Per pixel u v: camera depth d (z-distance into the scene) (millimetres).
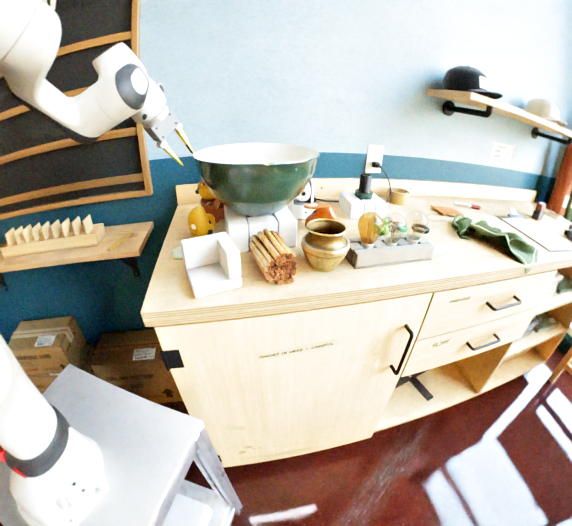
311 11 748
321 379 743
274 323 593
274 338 617
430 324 737
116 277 1086
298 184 622
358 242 698
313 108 938
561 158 1323
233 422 767
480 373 1209
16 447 231
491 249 799
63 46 581
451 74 852
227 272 552
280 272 579
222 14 697
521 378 1404
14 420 225
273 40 781
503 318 848
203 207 747
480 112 864
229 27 727
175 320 526
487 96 842
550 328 1233
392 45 858
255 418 779
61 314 1097
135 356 1095
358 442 1148
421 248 688
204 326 554
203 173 593
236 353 615
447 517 826
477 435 1134
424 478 986
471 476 964
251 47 780
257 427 810
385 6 770
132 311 1191
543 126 970
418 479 985
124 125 795
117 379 1099
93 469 346
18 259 740
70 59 615
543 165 1317
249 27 741
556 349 1580
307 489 965
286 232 707
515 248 800
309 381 735
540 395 1282
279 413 791
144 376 1126
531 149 1238
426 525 811
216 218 830
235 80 828
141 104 445
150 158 891
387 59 886
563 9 782
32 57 209
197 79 795
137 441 439
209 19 696
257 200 606
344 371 748
